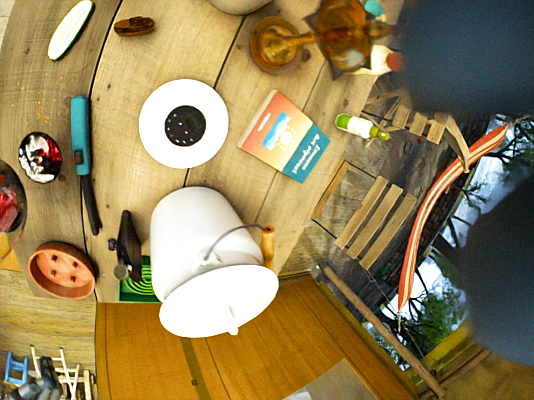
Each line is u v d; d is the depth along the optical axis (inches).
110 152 9.88
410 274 60.49
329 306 80.50
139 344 37.50
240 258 9.26
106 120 8.87
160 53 8.56
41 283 9.15
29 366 35.23
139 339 38.73
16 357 29.44
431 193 55.09
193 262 8.19
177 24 8.03
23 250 8.20
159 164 11.98
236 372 41.97
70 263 10.95
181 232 9.53
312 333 63.69
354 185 78.79
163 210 11.61
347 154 66.32
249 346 51.27
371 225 35.42
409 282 60.27
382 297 186.92
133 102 9.25
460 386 31.68
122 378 27.45
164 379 32.47
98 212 11.05
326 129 17.41
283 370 46.67
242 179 15.86
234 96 12.13
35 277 8.64
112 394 22.79
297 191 19.67
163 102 9.35
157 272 8.67
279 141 14.68
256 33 9.81
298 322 66.93
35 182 7.55
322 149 17.25
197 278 7.45
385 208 34.12
